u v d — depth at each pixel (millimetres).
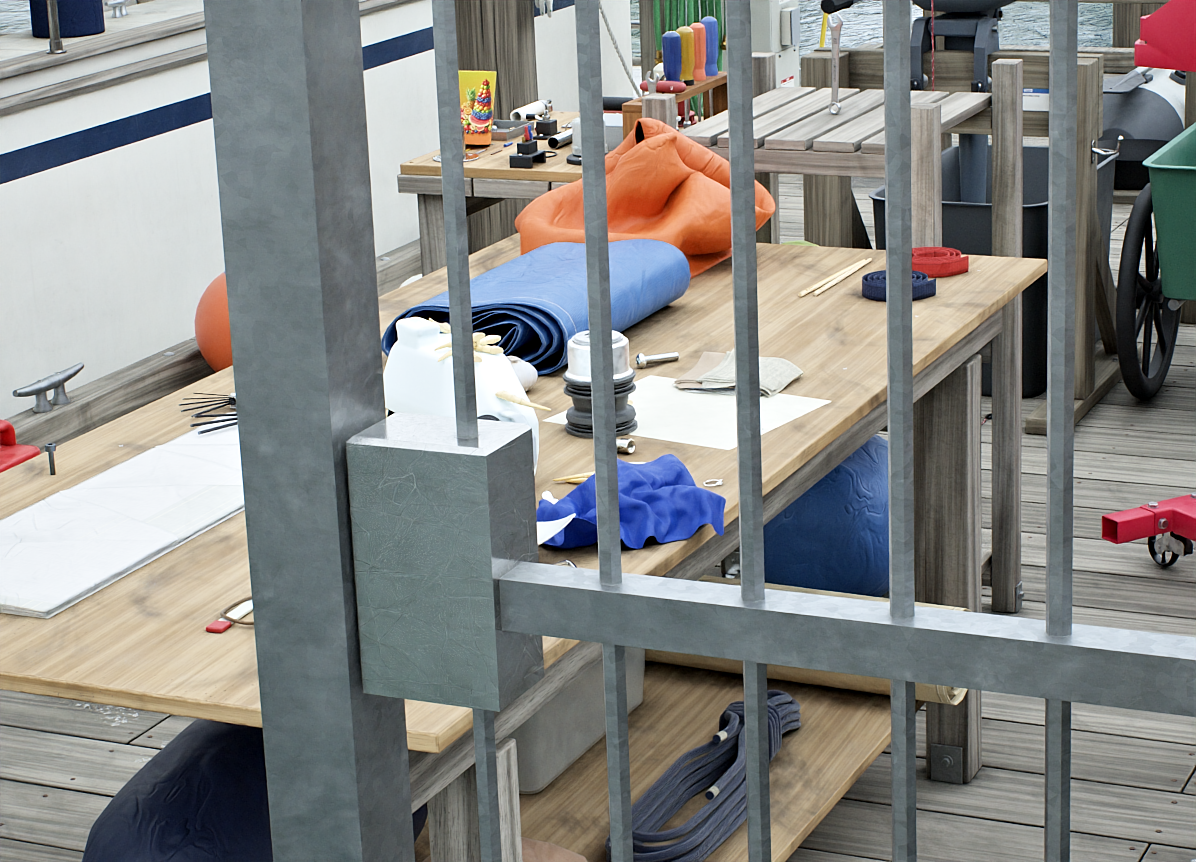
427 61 8239
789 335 3790
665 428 3368
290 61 1899
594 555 2911
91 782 4353
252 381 1987
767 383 3498
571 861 3177
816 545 4599
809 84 6184
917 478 4431
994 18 6083
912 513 1838
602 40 9365
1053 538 1793
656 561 2884
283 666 2048
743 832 3550
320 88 1916
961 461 4064
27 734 4559
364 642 2022
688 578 3119
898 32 1741
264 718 2069
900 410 1813
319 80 1914
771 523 4631
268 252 1951
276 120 1917
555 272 3800
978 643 1823
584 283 3724
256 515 2019
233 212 1954
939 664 1840
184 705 2562
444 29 1878
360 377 2002
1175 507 5052
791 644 1883
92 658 2671
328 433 1972
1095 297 6128
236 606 2801
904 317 1796
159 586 2871
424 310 3742
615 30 9456
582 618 1949
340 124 1945
